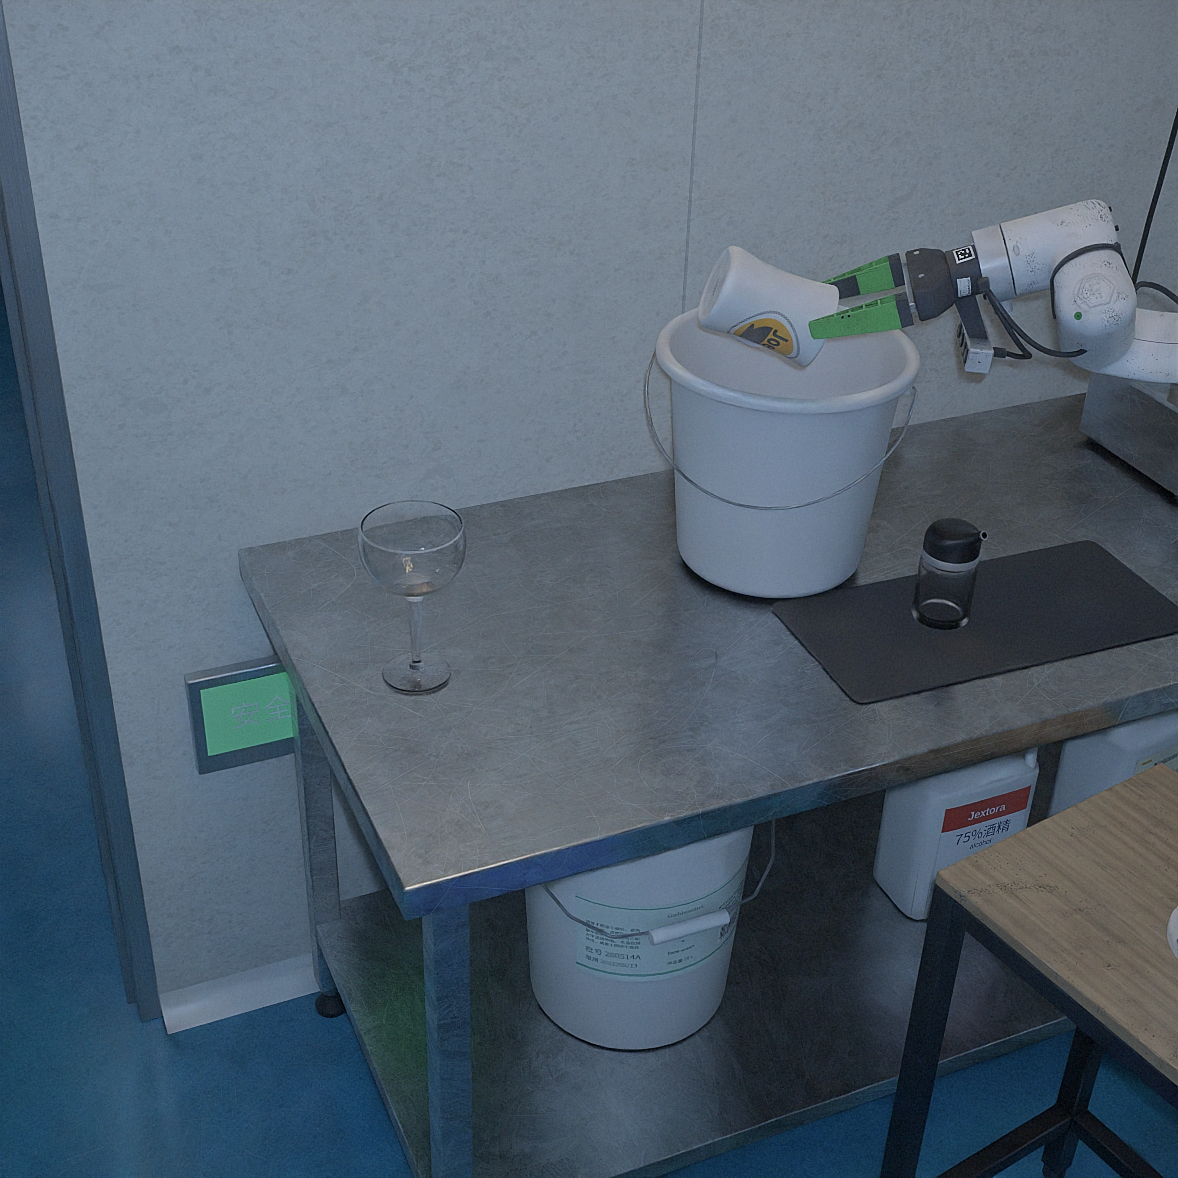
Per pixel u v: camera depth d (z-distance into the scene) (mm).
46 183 1693
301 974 2391
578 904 1942
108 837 2184
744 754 1668
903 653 1826
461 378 2009
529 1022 2105
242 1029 2316
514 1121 1971
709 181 2010
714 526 1878
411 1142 1941
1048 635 1865
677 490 1930
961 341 1684
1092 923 1585
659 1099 2005
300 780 2122
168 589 1992
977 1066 2295
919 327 2262
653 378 2125
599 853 1563
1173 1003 1498
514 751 1662
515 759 1651
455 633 1841
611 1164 1922
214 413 1900
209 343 1854
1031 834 1694
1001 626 1878
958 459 2235
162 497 1927
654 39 1886
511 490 2123
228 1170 2114
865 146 2077
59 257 1737
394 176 1843
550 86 1864
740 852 1958
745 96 1971
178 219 1768
